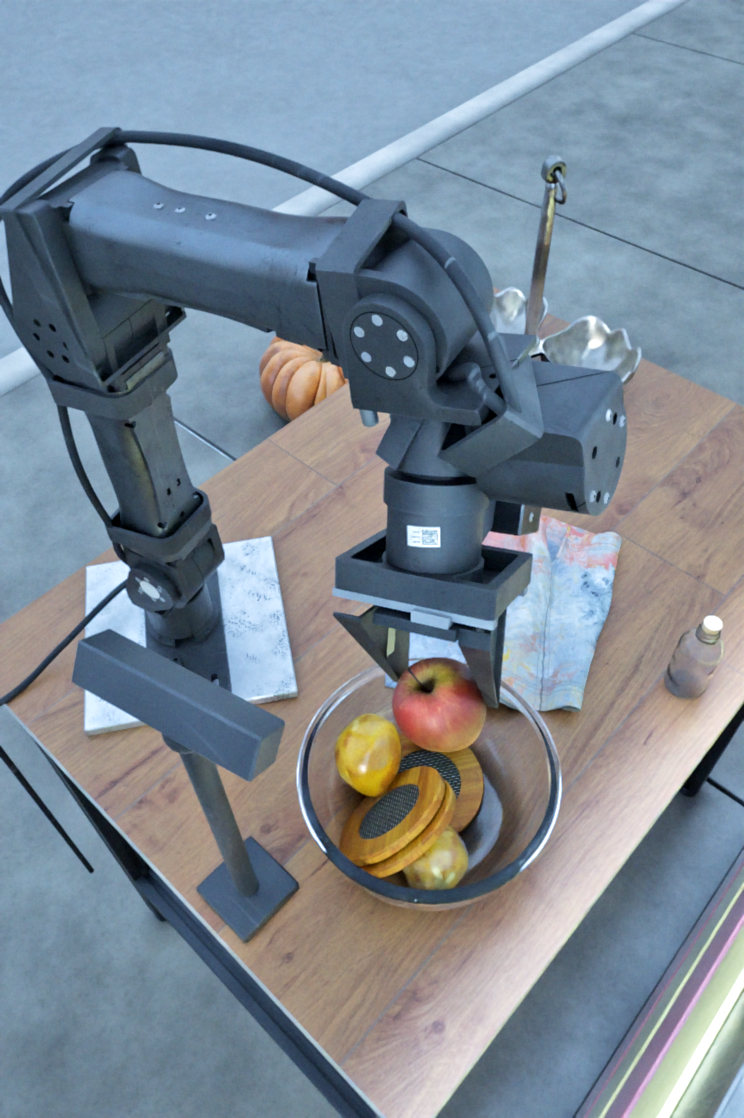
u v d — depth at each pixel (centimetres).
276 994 66.2
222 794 56.2
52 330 53.9
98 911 148.3
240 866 64.8
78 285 51.3
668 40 381.4
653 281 264.5
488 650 47.7
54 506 209.0
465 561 49.0
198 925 125.5
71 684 84.0
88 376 55.2
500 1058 133.2
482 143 323.3
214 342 249.0
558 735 79.6
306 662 85.1
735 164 309.8
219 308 47.0
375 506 98.2
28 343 56.4
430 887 66.8
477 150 319.9
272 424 226.3
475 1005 65.4
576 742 79.1
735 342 244.7
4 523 205.7
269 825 74.7
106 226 47.3
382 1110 61.3
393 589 49.3
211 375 239.5
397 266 40.2
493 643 53.8
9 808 160.4
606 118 334.6
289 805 75.8
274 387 212.3
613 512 97.0
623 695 82.2
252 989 120.7
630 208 291.9
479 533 49.4
